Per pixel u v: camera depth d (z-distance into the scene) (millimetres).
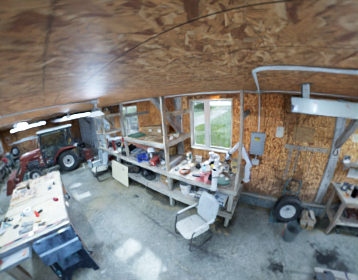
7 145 5034
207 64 493
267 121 2277
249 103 2416
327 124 1513
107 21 156
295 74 493
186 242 2011
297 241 1402
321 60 243
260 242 1694
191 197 2678
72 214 2491
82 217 2466
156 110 3963
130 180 4272
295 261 1090
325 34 126
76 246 1223
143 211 2871
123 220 2556
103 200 3197
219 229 2213
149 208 2975
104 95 1192
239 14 155
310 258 1009
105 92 1001
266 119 2281
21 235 832
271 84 949
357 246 733
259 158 2528
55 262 933
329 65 255
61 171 4757
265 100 2207
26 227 963
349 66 201
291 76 553
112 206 2991
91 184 3950
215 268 1433
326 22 97
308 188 1903
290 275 930
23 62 160
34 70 220
